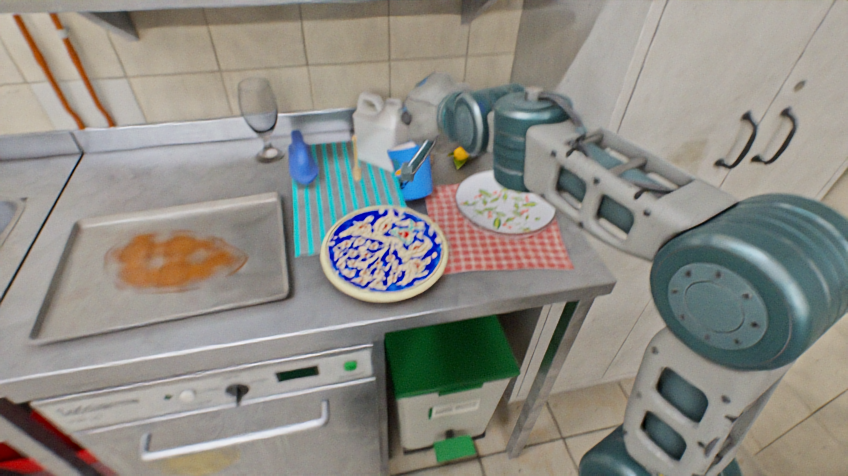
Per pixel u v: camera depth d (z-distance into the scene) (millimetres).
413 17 1057
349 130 1199
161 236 885
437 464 1450
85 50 958
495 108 414
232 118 1112
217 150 1114
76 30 930
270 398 868
